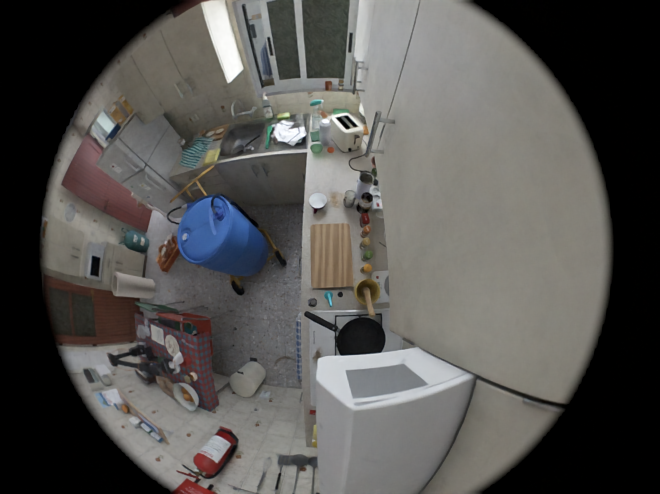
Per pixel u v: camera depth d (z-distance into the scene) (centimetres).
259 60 130.6
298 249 188.3
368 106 44.2
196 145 113.3
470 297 12.8
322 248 94.1
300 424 90.5
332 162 110.1
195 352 92.1
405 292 28.4
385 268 93.4
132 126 50.7
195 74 47.3
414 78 16.2
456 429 7.8
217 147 117.1
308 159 110.7
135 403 35.5
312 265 91.9
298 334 101.8
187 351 91.7
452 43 5.5
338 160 110.5
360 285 87.2
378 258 94.7
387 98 28.5
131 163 67.5
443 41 6.3
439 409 9.0
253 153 112.9
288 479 32.6
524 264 6.8
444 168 16.2
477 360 9.8
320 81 99.5
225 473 24.0
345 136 96.8
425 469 6.1
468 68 6.3
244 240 118.5
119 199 123.8
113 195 109.5
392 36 15.3
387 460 7.5
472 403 8.0
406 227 28.4
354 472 7.1
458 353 12.8
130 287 124.5
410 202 26.3
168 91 48.5
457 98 10.2
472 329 11.7
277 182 148.7
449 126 13.3
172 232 193.8
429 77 12.9
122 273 126.3
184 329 122.4
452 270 16.1
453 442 7.2
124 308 129.6
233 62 57.3
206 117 109.0
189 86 52.0
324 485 8.3
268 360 159.2
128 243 145.0
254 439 64.0
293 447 62.9
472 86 7.3
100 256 86.2
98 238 92.6
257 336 165.5
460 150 12.7
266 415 96.6
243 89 91.9
